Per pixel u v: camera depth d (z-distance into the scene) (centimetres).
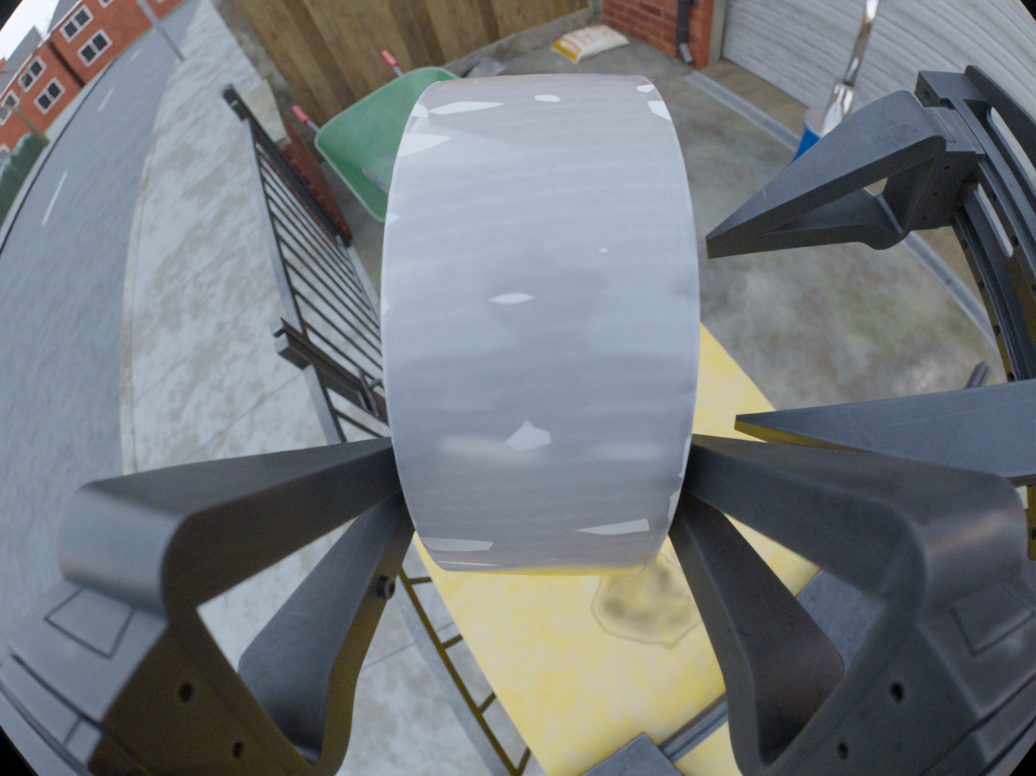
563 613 41.0
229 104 115.6
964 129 7.3
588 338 6.2
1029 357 7.1
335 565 7.0
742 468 5.7
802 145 144.4
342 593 6.5
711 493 6.6
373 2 173.9
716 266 156.9
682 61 202.0
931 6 81.8
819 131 130.1
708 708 33.8
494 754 43.6
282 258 85.7
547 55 237.8
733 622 5.7
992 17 54.5
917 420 6.8
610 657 38.4
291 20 160.3
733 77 202.4
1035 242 5.9
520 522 7.5
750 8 168.5
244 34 151.1
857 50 98.0
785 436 9.2
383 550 7.3
